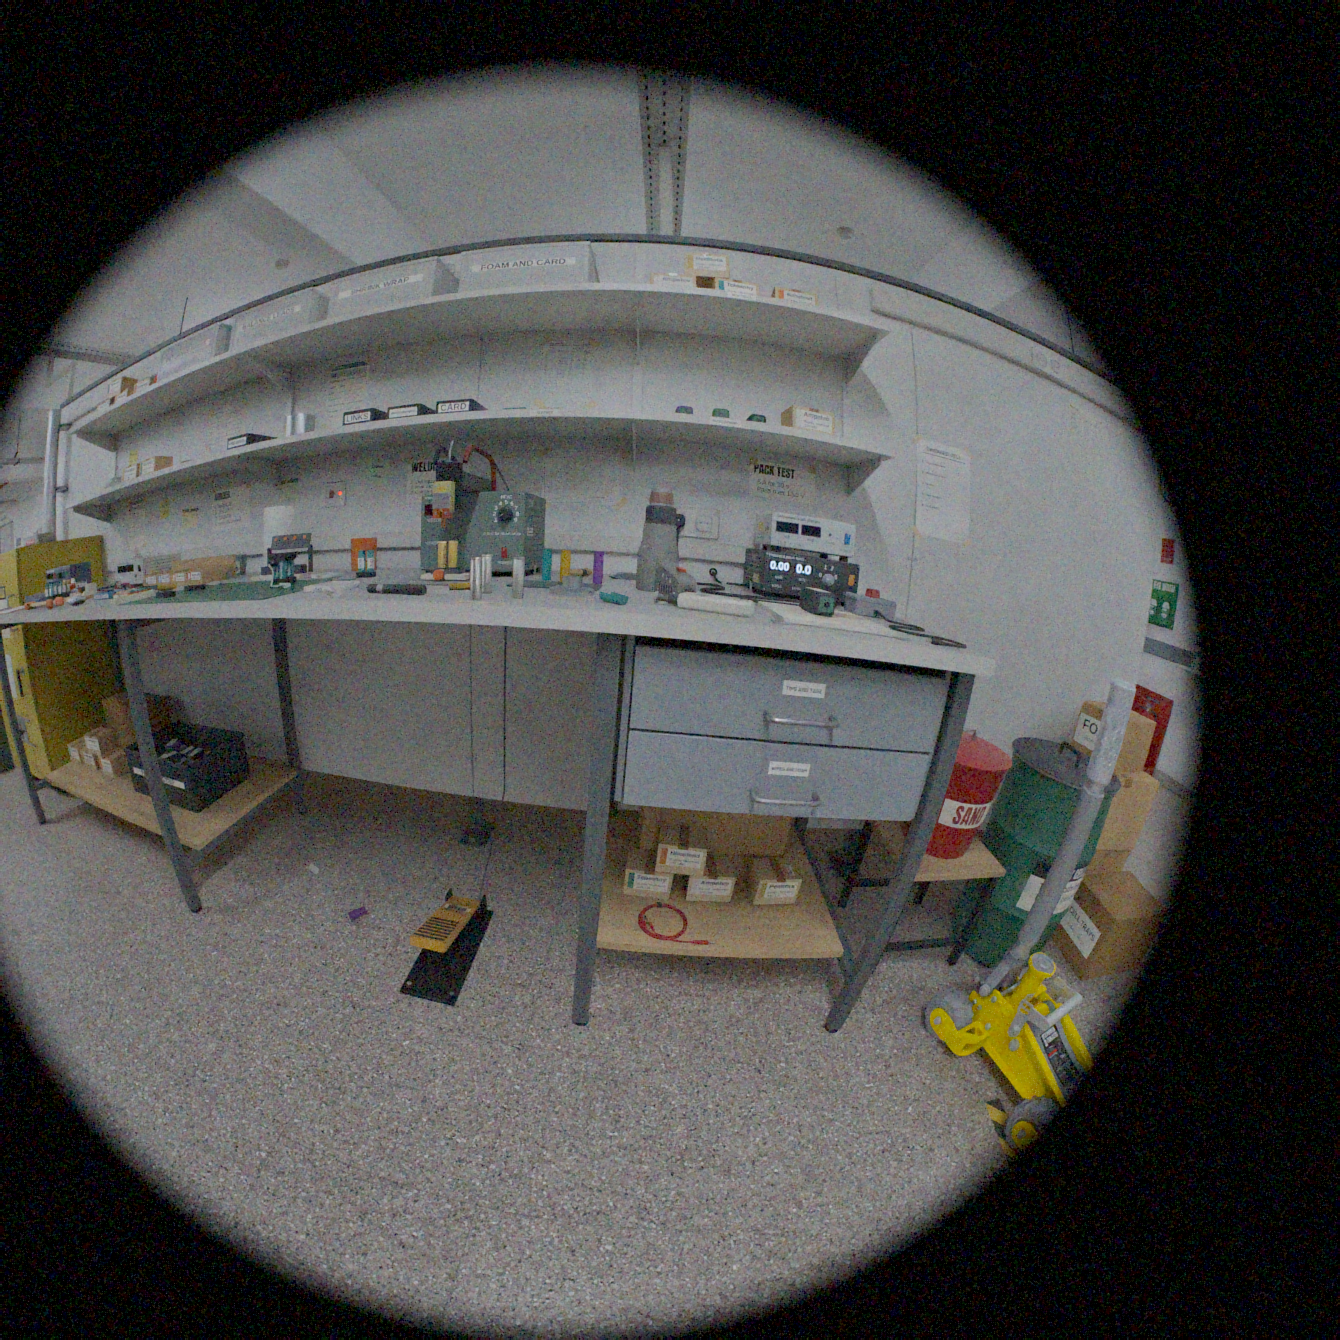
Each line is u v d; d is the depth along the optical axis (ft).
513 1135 2.422
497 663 5.116
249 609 2.643
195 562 4.480
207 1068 2.374
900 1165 1.845
